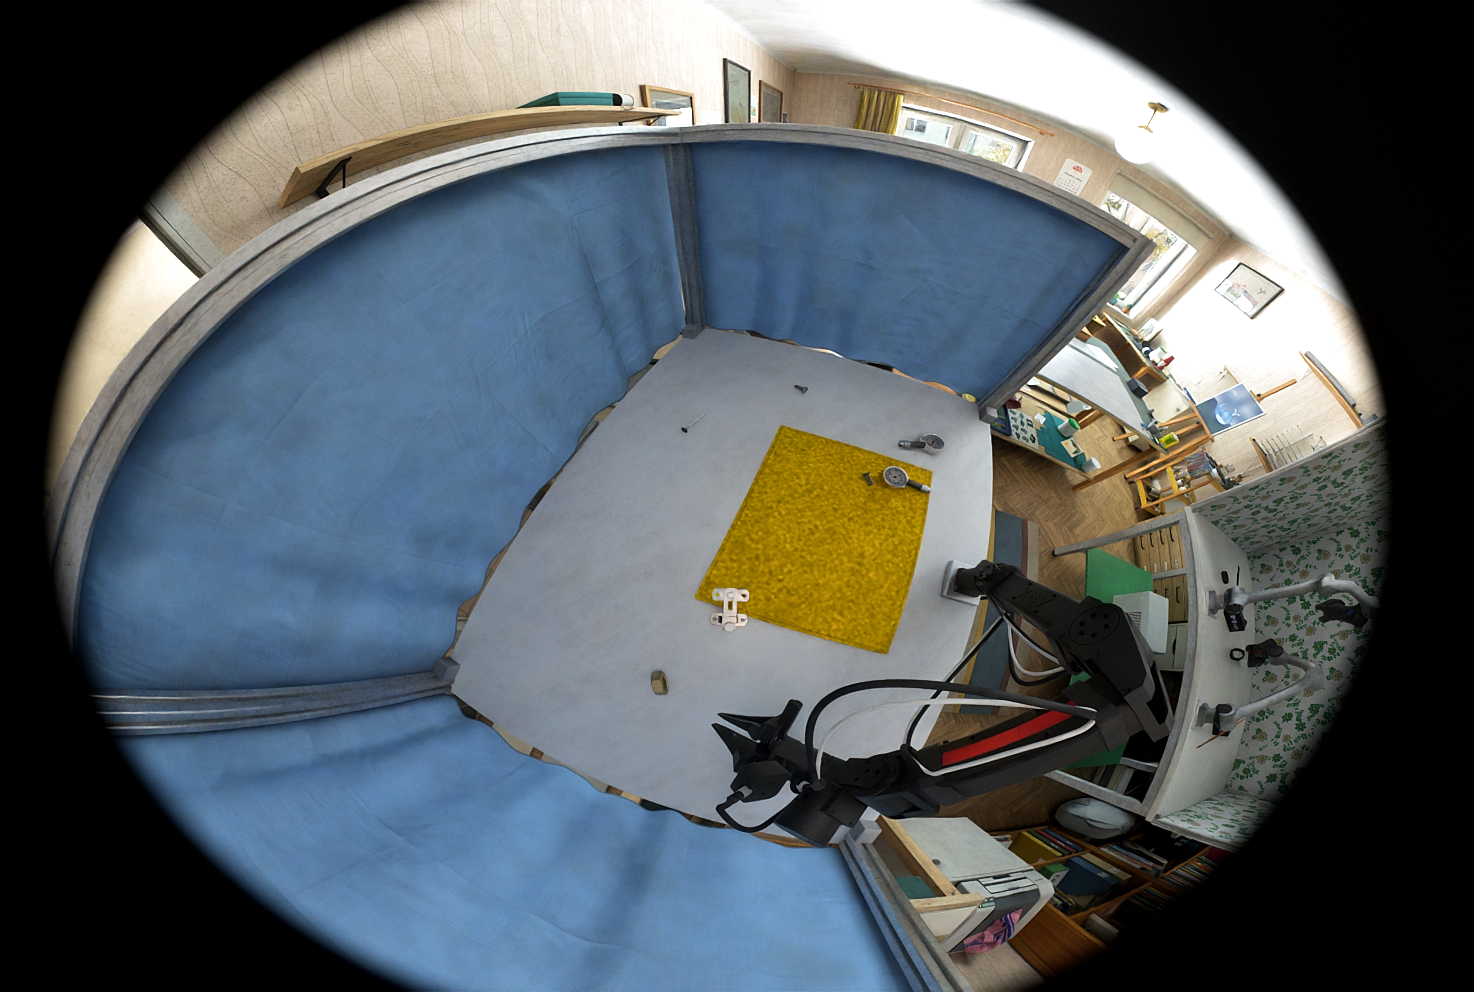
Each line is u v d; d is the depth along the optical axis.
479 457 0.428
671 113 0.473
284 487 0.163
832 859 0.233
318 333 0.141
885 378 0.722
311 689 0.168
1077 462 1.390
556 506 0.586
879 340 0.672
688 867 0.197
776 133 0.241
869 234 0.415
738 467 0.612
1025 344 0.476
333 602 0.237
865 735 0.381
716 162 0.341
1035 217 0.223
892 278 0.491
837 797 0.184
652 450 0.636
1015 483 1.554
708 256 0.587
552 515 0.578
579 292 0.422
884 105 0.834
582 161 0.236
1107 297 0.243
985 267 0.365
